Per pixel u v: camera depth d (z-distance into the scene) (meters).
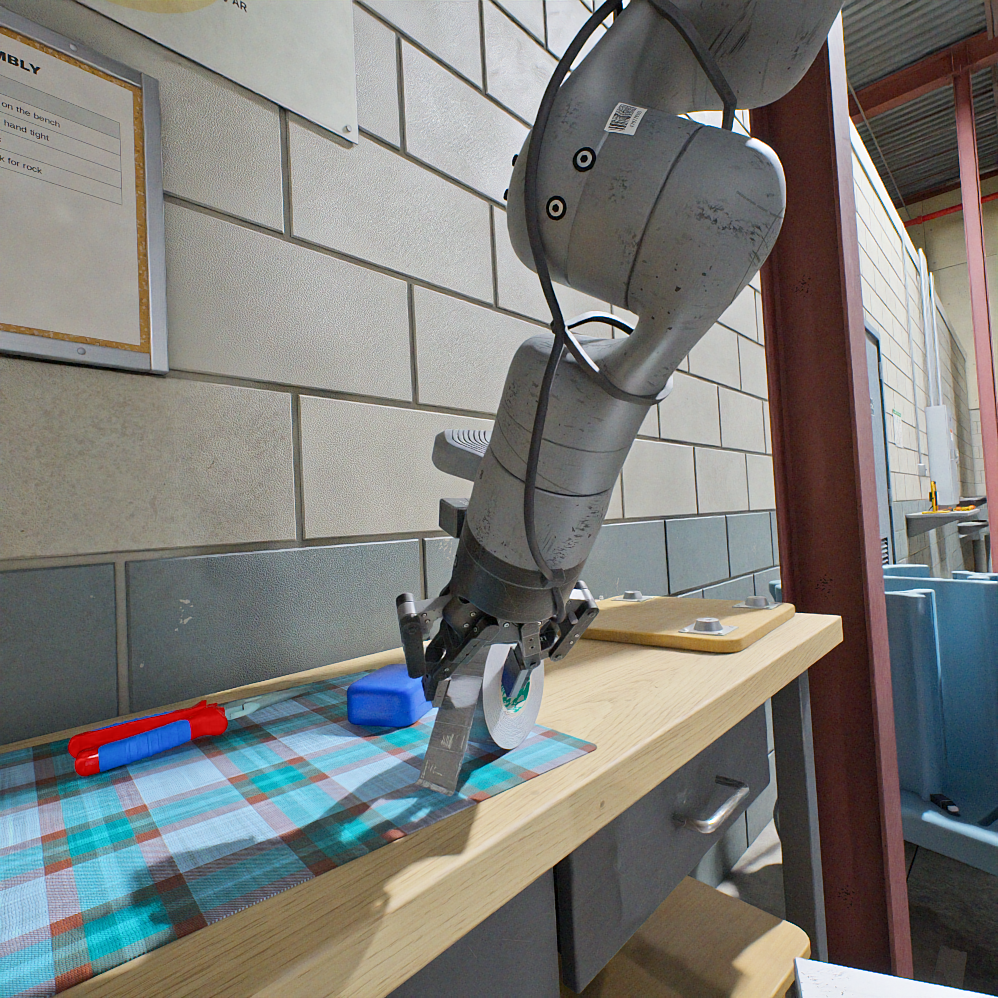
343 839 0.331
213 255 0.693
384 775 0.413
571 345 0.242
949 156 8.992
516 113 1.144
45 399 0.566
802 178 1.237
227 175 0.712
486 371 1.032
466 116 1.036
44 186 0.565
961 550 7.141
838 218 1.128
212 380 0.688
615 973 0.730
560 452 0.263
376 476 0.846
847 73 7.140
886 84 7.218
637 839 0.490
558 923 0.447
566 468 0.267
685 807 0.557
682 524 1.566
